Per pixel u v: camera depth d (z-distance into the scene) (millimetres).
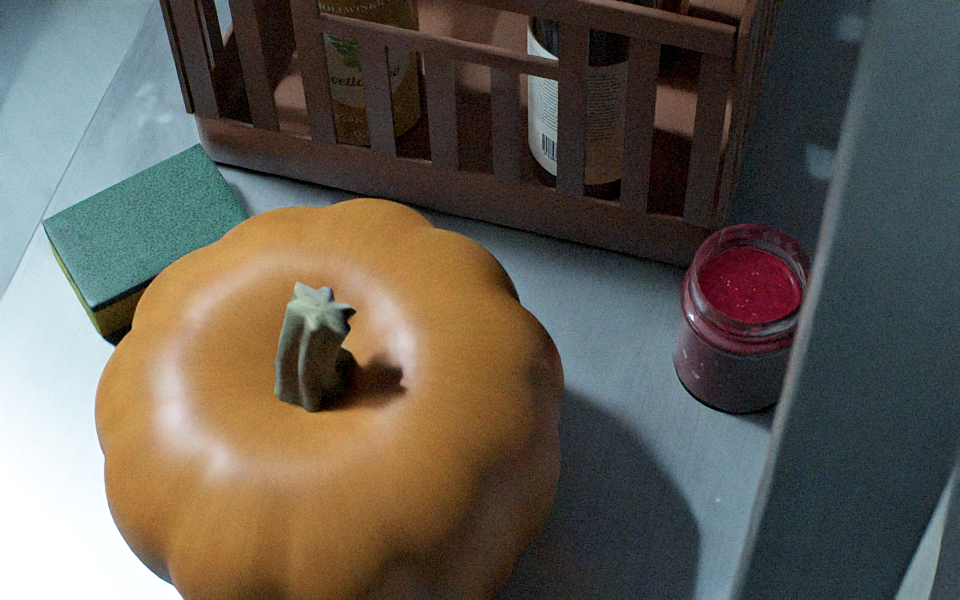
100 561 871
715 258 880
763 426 903
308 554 736
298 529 736
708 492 884
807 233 966
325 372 760
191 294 792
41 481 896
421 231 818
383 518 739
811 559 411
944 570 667
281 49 1040
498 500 767
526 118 1007
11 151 1261
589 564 865
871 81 268
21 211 1232
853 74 1026
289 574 740
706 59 805
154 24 1061
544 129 932
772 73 1027
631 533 873
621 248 953
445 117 902
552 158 947
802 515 394
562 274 956
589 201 927
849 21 1048
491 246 966
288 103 1018
